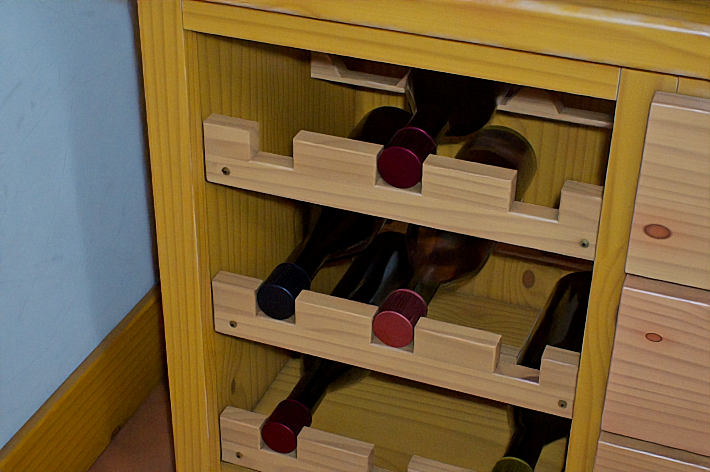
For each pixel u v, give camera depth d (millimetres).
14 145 996
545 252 1092
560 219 825
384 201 870
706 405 796
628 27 679
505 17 702
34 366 1094
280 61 1038
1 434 1065
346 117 1231
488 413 1146
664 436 820
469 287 1309
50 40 1014
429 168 843
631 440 843
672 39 673
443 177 843
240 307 971
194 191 891
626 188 761
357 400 1159
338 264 1304
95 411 1189
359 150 860
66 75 1048
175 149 876
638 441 843
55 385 1136
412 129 868
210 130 895
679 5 691
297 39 794
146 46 841
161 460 1215
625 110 736
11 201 1008
